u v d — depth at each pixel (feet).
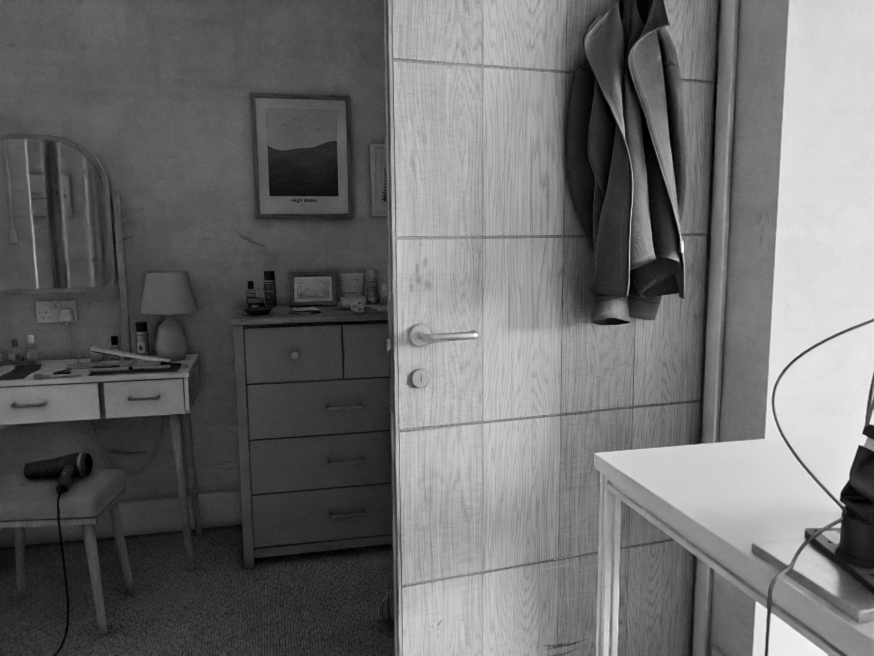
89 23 9.195
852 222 5.634
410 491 5.655
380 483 9.390
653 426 6.326
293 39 9.772
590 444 6.139
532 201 5.677
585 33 5.333
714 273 6.182
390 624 7.778
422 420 5.612
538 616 6.190
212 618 7.927
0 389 8.216
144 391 8.573
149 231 9.682
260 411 8.880
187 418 9.844
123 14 9.269
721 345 6.176
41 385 8.319
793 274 5.576
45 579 8.851
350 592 8.473
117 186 9.520
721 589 6.361
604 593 5.021
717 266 6.137
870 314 5.786
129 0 9.263
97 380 8.426
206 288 9.944
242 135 9.787
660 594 6.589
